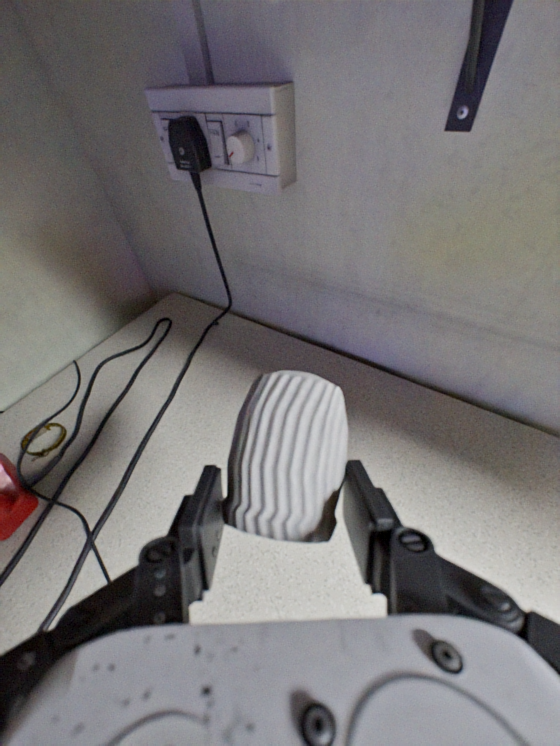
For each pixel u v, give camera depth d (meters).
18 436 0.429
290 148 0.313
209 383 0.464
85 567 0.314
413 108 0.248
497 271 0.295
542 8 0.186
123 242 0.627
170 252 0.575
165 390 0.462
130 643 0.059
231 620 0.277
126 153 0.463
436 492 0.334
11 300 0.509
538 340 0.317
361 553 0.108
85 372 0.501
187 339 0.535
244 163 0.321
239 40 0.283
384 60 0.239
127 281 0.667
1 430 0.438
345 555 0.302
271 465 0.112
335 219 0.350
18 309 0.522
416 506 0.326
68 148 0.494
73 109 0.462
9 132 0.432
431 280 0.336
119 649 0.058
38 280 0.529
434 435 0.378
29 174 0.467
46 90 0.447
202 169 0.335
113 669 0.055
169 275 0.633
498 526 0.308
